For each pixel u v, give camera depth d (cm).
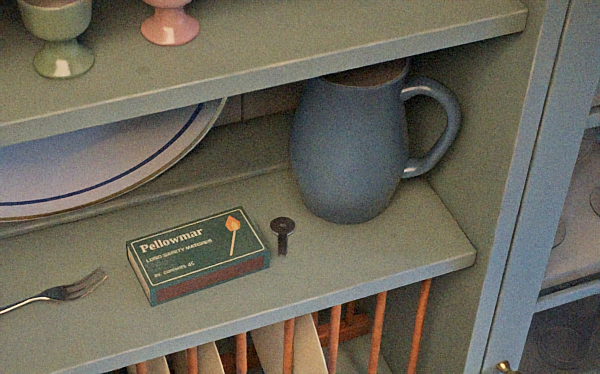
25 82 72.7
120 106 72.1
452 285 106.2
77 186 100.8
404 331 121.8
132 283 94.9
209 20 78.5
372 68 98.0
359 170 94.6
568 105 86.9
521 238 96.8
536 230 96.9
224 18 78.7
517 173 90.3
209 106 101.6
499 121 89.2
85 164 100.8
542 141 88.7
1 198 98.5
